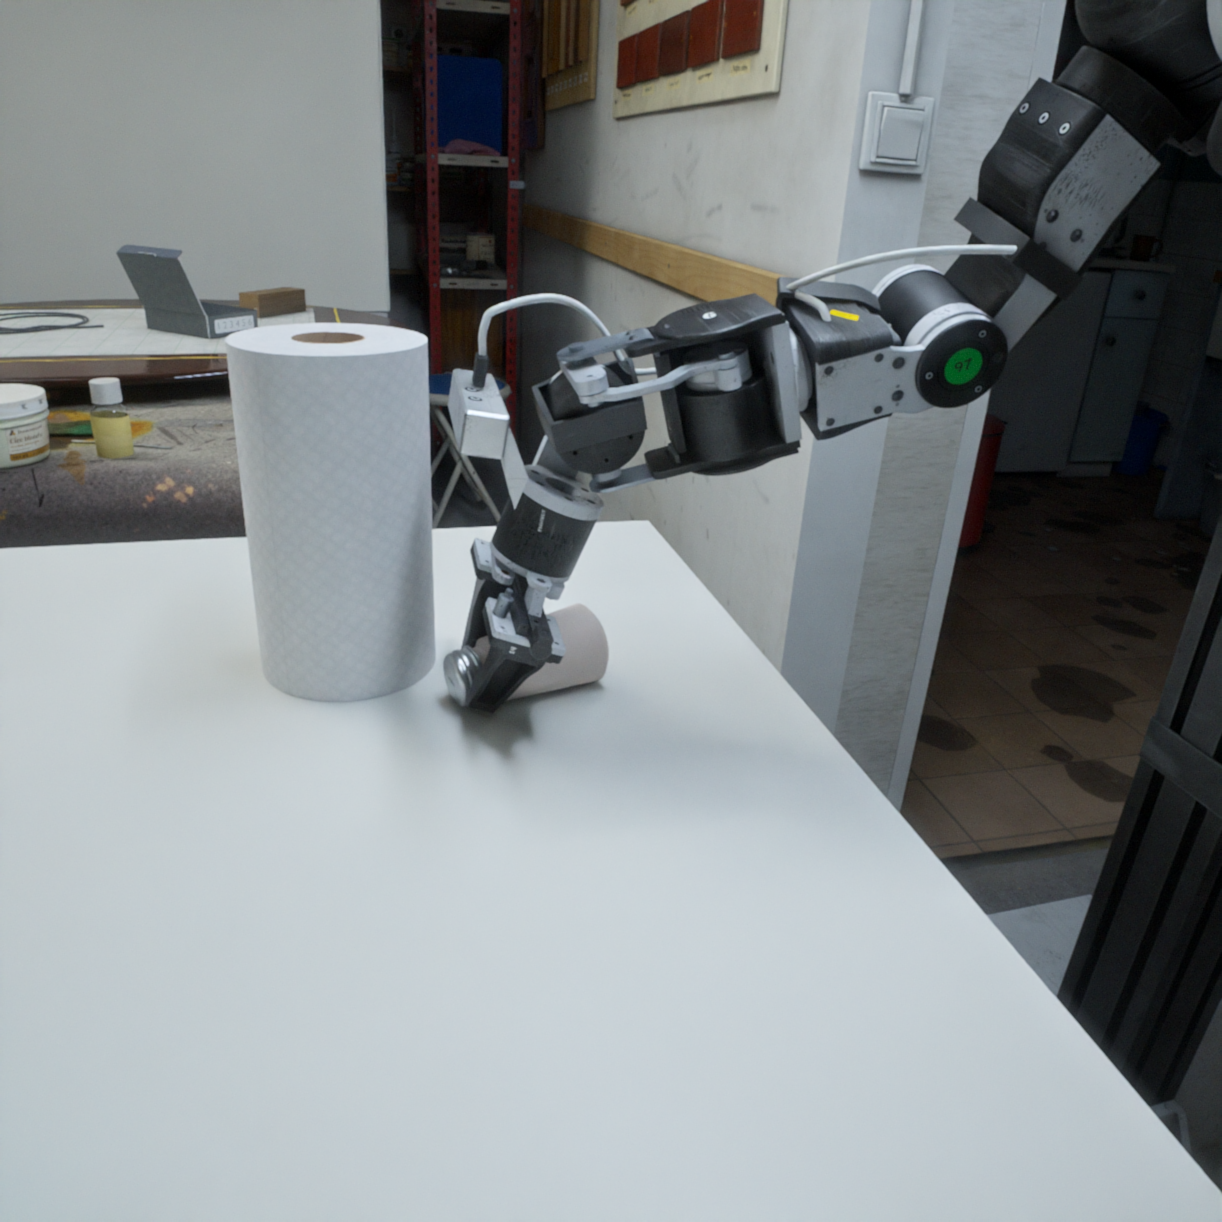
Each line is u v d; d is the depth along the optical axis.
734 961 0.449
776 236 1.260
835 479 1.221
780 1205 0.340
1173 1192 0.349
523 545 0.582
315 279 2.011
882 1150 0.362
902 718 1.418
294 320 1.637
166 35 1.761
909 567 1.306
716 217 1.474
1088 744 2.042
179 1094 0.366
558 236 2.625
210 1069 0.378
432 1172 0.345
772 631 1.349
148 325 1.494
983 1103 0.383
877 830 0.547
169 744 0.586
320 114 1.882
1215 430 3.436
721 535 1.532
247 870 0.487
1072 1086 0.392
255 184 1.907
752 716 0.657
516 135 3.197
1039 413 3.791
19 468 0.952
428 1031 0.403
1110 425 3.906
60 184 1.822
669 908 0.480
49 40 1.717
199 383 1.253
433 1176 0.343
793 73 1.178
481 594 0.660
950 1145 0.365
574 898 0.483
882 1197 0.344
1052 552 3.144
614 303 2.128
